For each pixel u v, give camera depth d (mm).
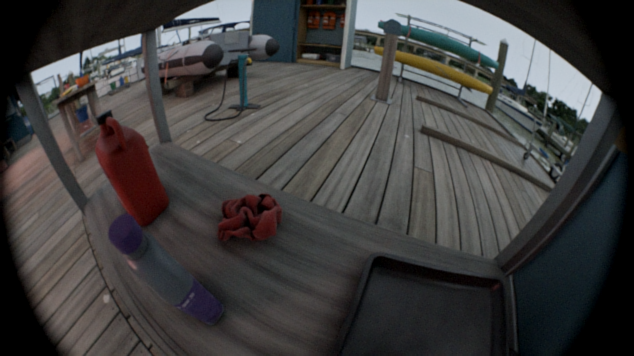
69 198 570
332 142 1291
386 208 859
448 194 956
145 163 332
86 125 1062
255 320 259
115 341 211
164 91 2332
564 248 190
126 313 311
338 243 407
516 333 212
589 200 137
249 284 314
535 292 234
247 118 1528
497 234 705
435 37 2714
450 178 1080
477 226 762
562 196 163
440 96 3380
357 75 3571
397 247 400
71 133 721
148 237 156
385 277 338
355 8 3481
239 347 211
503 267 307
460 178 1091
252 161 1067
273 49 2408
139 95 2635
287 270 349
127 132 305
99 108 962
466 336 200
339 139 1331
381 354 210
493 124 2651
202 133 1303
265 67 3784
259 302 288
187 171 551
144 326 178
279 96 2025
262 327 250
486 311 230
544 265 247
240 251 369
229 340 217
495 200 925
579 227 155
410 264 327
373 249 397
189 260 327
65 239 373
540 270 255
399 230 761
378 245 405
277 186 928
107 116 276
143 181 334
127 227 122
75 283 267
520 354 148
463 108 2986
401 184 1001
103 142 264
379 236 425
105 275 376
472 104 3653
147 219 358
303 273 346
